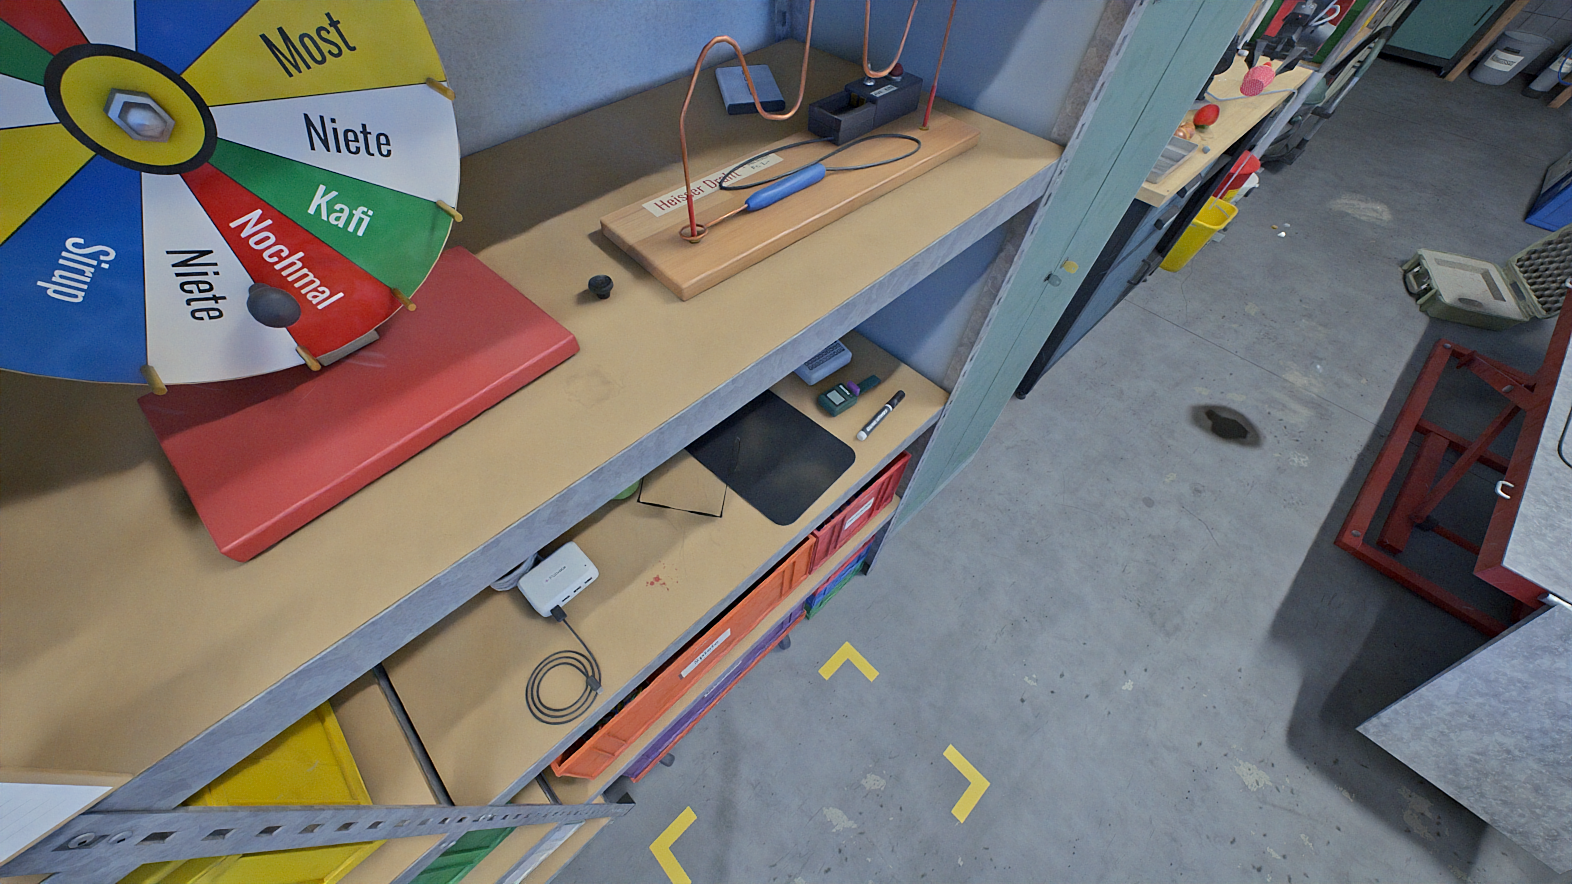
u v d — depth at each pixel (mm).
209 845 329
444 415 368
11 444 379
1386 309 2458
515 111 655
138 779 265
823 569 1238
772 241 492
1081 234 992
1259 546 1786
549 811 833
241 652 299
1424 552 1775
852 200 532
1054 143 628
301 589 320
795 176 521
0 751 271
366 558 331
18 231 241
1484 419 2094
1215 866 1304
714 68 745
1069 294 1275
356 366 393
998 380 1333
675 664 908
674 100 689
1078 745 1451
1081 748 1447
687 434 421
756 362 427
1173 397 2154
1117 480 1931
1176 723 1483
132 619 309
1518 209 2925
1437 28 3774
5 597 316
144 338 293
